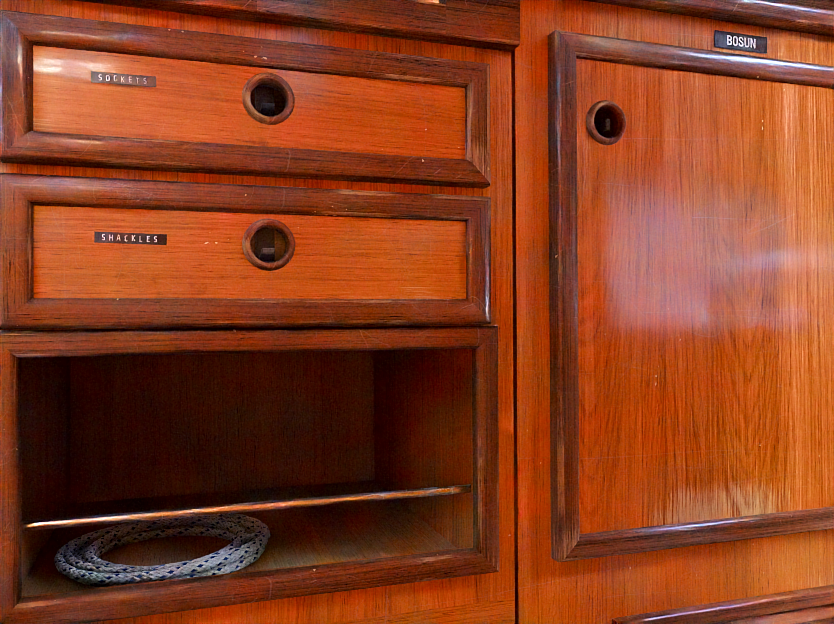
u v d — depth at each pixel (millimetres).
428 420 909
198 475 1079
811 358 803
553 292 709
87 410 1034
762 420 781
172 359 1071
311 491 1087
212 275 607
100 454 1038
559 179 701
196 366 1081
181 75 601
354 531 883
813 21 799
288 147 627
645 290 737
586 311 716
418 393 947
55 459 906
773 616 795
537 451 713
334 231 639
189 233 602
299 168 623
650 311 739
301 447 1126
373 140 651
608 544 713
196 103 604
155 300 589
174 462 1069
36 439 786
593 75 721
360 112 647
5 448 558
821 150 810
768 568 798
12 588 559
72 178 569
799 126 800
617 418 726
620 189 729
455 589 685
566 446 700
